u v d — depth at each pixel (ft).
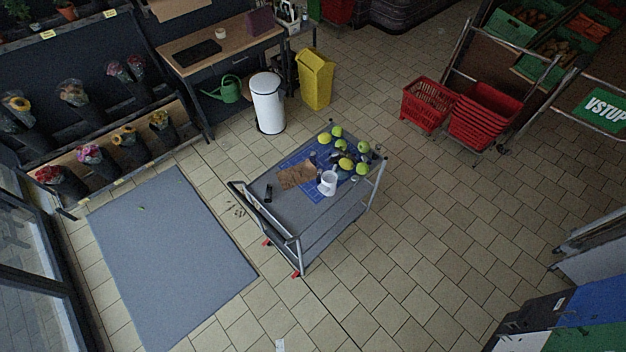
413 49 12.853
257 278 7.198
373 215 8.155
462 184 8.710
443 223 7.983
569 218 8.014
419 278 7.140
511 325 5.596
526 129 8.413
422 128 9.697
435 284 7.053
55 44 6.755
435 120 9.903
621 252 5.588
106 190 8.220
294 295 6.954
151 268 7.365
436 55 12.564
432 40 13.246
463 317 6.625
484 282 7.063
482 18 8.393
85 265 7.451
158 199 8.543
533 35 7.674
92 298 6.982
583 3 9.585
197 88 10.068
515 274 7.162
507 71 8.604
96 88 7.928
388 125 10.175
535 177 8.817
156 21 7.873
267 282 7.138
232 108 9.944
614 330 3.376
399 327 6.527
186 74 7.601
